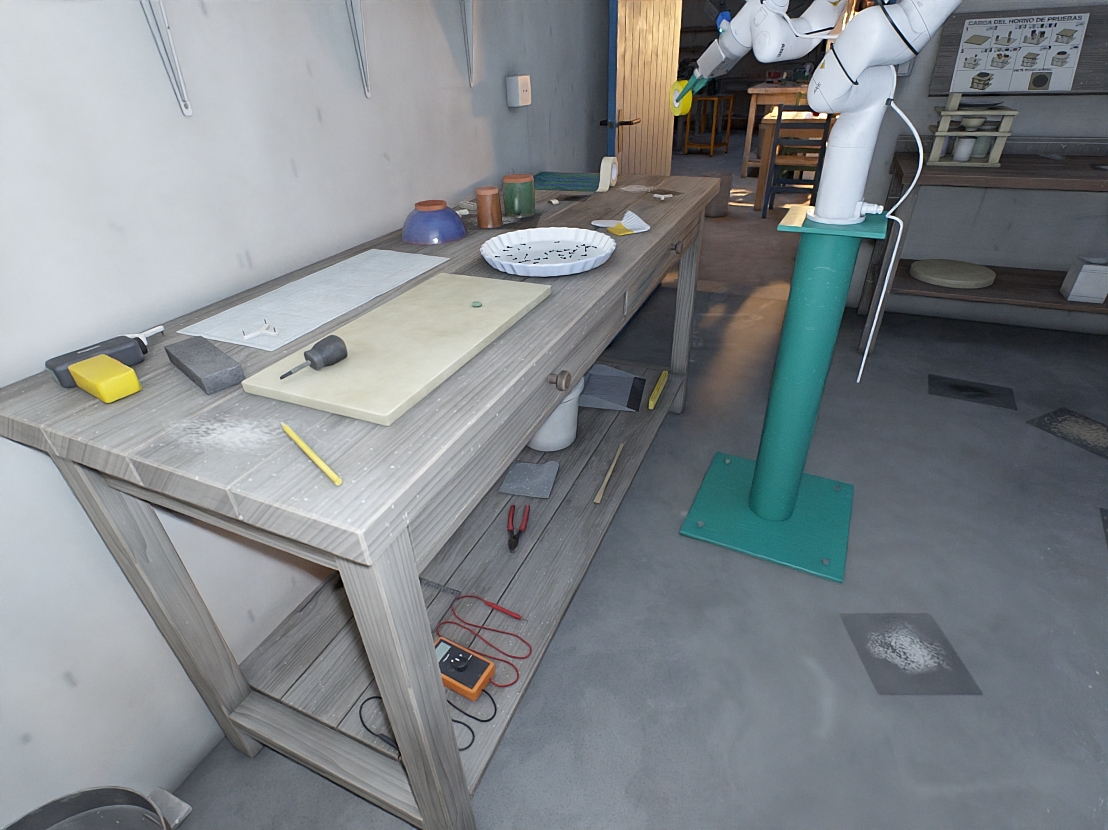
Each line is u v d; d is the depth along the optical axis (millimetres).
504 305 920
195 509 747
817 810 1083
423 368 738
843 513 1754
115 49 820
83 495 831
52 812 815
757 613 1468
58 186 790
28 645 862
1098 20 2245
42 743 907
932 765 1144
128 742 1040
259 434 644
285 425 646
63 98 776
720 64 1326
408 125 1411
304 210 1174
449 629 1245
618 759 1174
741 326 3009
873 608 1469
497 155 1814
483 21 1613
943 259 2798
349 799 1127
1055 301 2383
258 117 1042
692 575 1582
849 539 1678
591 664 1360
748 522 1734
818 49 8173
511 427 846
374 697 1113
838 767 1147
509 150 1876
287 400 704
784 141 4593
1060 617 1427
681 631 1430
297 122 1120
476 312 898
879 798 1097
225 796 1140
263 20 1016
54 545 869
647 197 1661
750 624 1440
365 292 1037
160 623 988
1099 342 2709
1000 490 1839
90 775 987
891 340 2804
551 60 2023
